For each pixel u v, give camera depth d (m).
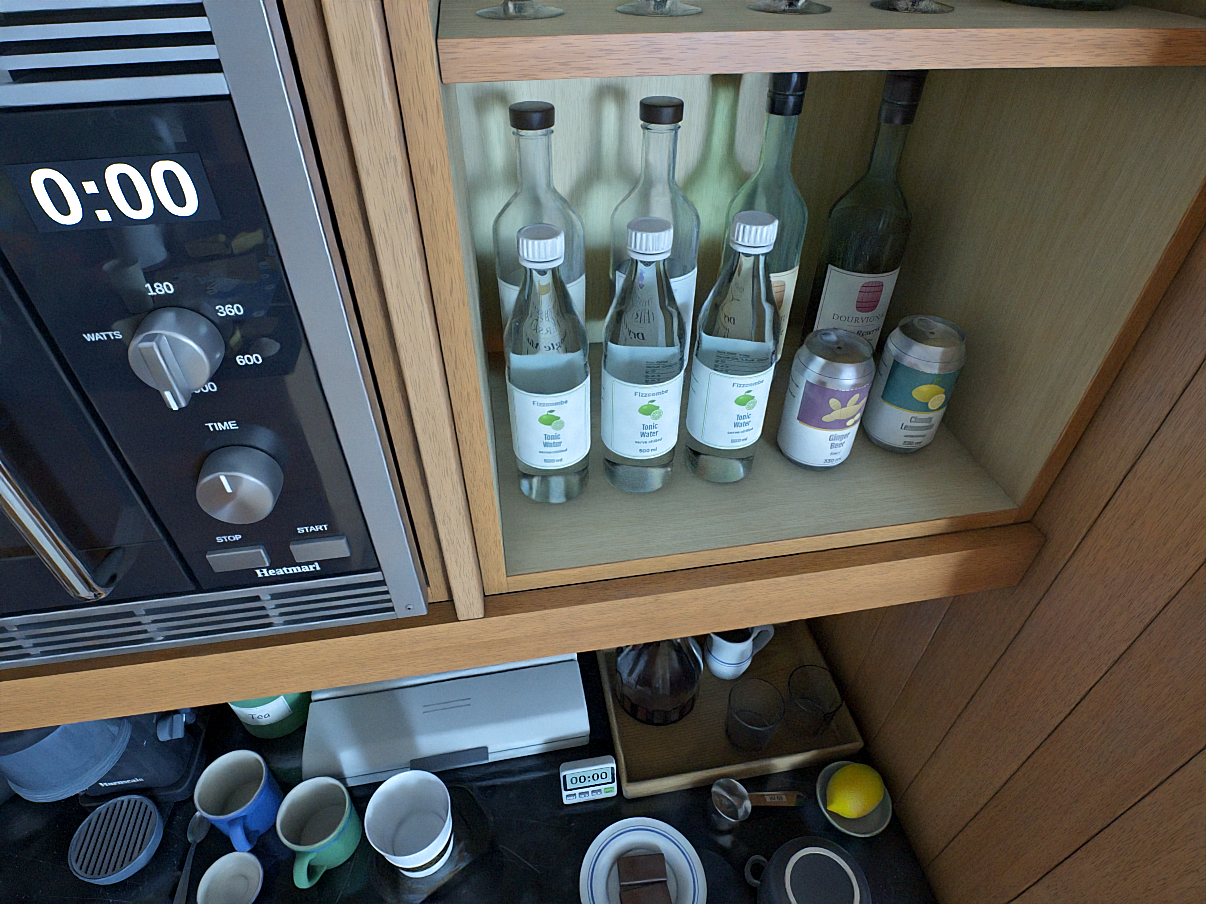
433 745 0.863
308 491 0.394
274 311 0.320
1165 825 0.479
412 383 0.361
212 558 0.409
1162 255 0.419
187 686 0.496
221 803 0.847
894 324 0.720
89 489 0.366
